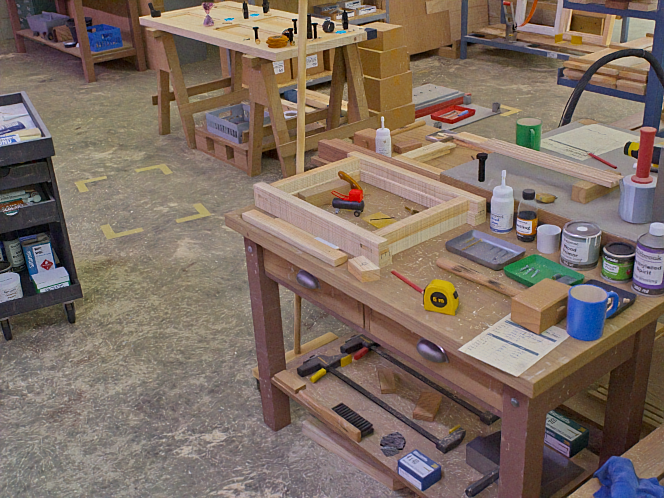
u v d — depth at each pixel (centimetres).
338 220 218.0
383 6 669.6
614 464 173.9
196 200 454.9
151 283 371.2
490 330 179.2
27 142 298.8
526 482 180.9
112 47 710.6
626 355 194.5
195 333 331.2
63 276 331.7
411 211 234.8
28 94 674.8
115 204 456.0
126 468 261.3
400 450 229.3
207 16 485.8
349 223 216.0
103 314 348.7
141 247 405.2
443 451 226.1
